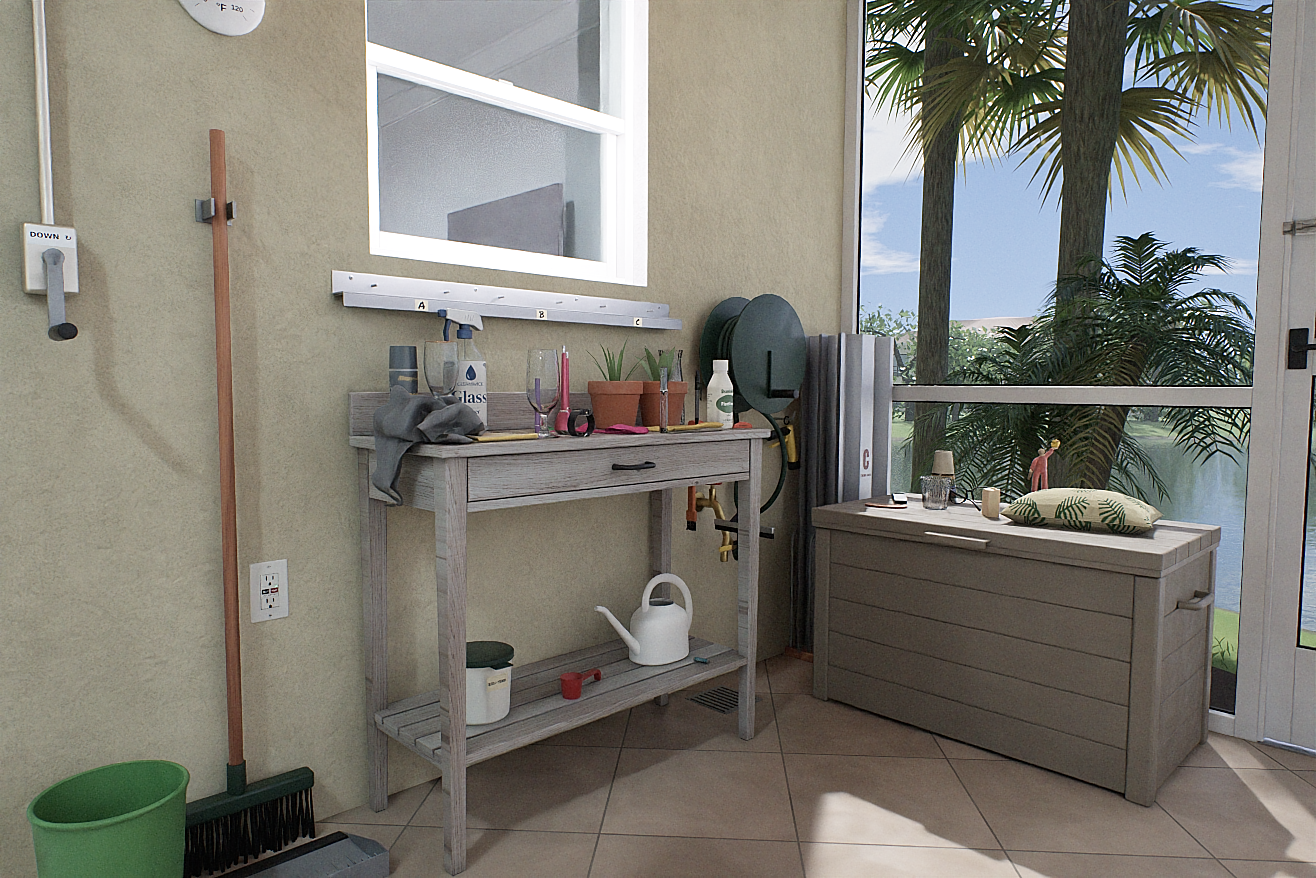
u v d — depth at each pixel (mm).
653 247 2299
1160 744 1840
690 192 2389
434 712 1734
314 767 1708
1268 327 2064
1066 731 1906
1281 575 2082
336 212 1680
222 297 1496
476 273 1913
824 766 1976
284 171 1605
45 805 1267
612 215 2311
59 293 1312
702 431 1921
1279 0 2020
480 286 1918
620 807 1780
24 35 1319
